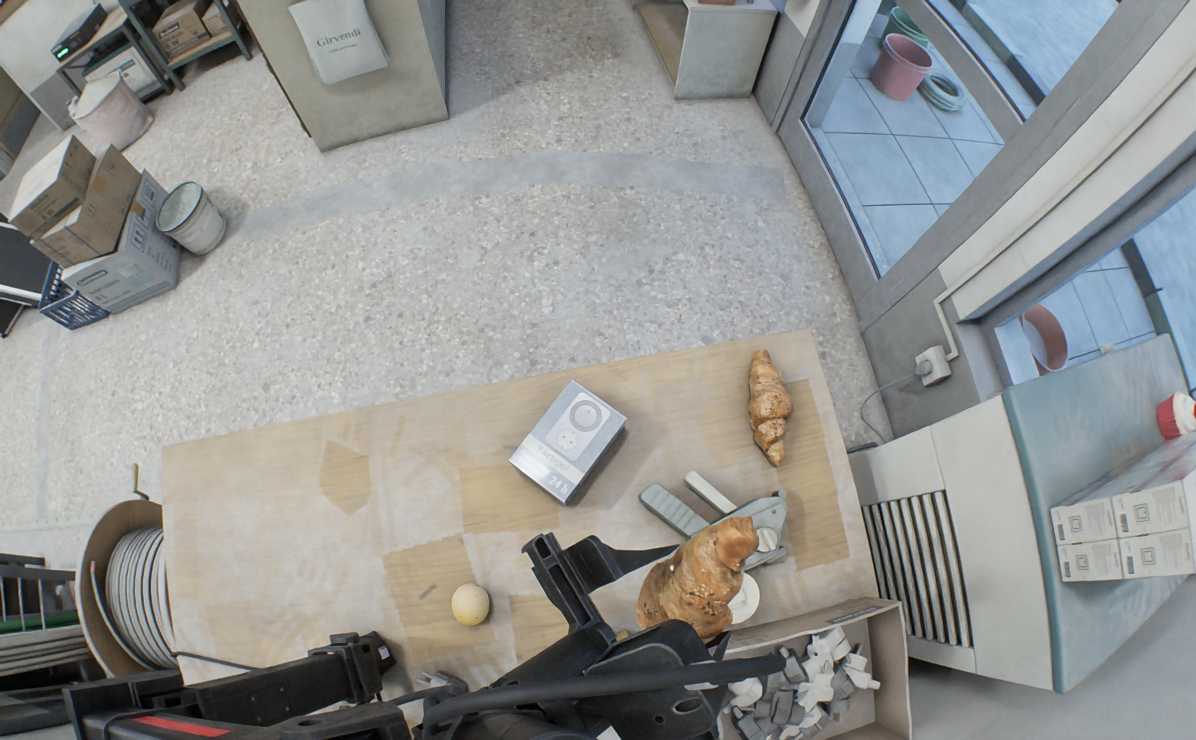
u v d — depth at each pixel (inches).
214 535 24.51
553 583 10.77
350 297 63.01
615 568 10.59
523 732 6.12
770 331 62.78
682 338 62.16
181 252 65.30
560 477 24.05
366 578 24.41
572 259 65.12
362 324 61.86
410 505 25.70
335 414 27.05
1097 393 17.17
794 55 60.15
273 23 46.15
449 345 61.21
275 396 58.66
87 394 57.56
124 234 51.32
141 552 35.30
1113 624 13.77
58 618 37.59
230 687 12.06
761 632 22.48
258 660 22.48
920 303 49.45
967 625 20.78
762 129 73.70
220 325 61.55
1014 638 16.90
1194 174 16.33
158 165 72.07
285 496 25.50
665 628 7.63
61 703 30.55
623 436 27.12
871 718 22.24
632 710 7.26
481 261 64.81
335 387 59.25
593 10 83.13
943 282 44.90
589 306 63.14
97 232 45.87
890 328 56.12
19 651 23.76
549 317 62.58
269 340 60.97
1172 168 17.75
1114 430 16.62
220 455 26.01
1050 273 33.72
